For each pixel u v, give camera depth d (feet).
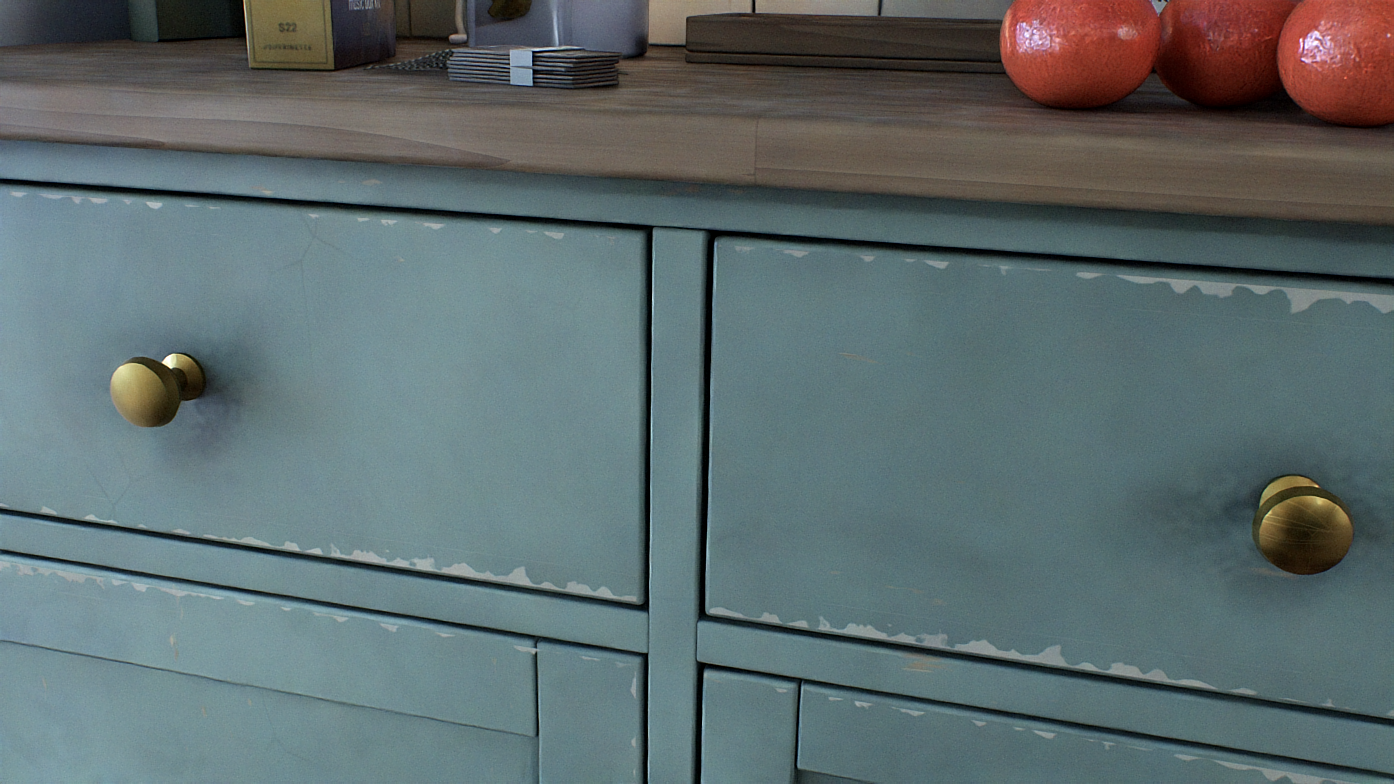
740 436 1.674
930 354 1.574
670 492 1.726
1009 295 1.527
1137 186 1.391
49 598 2.091
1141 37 1.568
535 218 1.701
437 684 1.925
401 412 1.806
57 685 2.174
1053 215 1.487
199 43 2.753
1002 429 1.576
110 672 2.132
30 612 2.112
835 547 1.683
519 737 1.940
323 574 1.925
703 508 1.740
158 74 1.916
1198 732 1.619
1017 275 1.518
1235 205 1.370
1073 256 1.531
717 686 1.792
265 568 1.951
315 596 1.941
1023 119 1.526
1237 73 1.652
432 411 1.791
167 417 1.803
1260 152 1.350
